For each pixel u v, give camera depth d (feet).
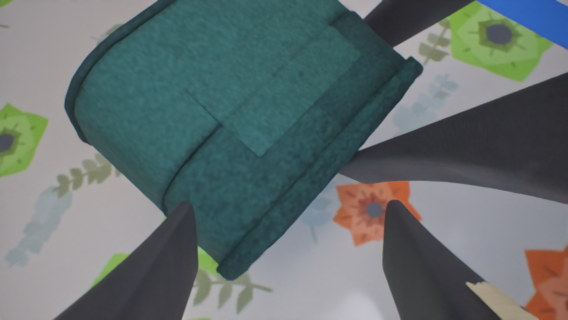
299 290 0.728
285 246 0.760
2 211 0.844
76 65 0.975
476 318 0.180
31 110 0.937
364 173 0.489
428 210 0.761
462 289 0.199
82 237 0.805
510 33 0.894
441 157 0.351
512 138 0.292
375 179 0.502
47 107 0.936
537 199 0.750
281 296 0.727
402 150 0.395
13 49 1.014
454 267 0.218
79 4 1.052
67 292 0.766
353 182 0.796
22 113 0.936
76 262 0.787
